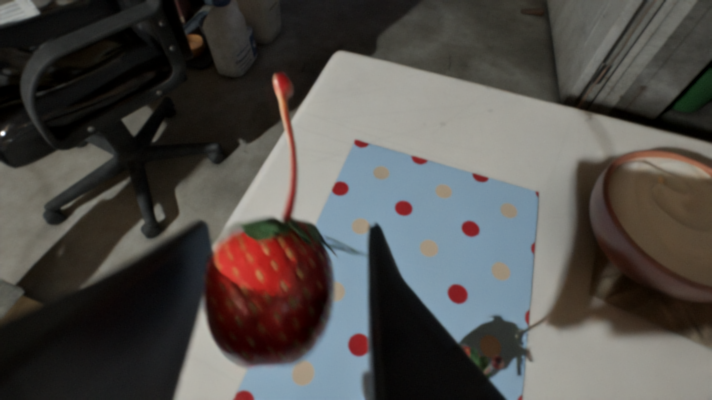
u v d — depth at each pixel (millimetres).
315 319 83
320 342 271
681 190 292
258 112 1606
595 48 1437
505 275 304
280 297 78
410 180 357
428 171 363
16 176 1379
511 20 2087
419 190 350
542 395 255
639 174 296
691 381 262
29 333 58
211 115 1588
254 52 1780
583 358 270
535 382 260
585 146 390
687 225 276
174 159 1447
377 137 388
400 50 1889
